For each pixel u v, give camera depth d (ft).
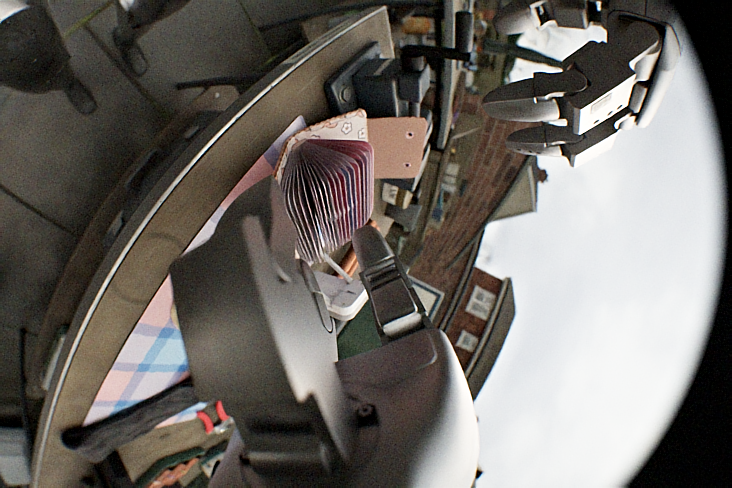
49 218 1.492
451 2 0.994
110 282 0.348
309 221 0.554
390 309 0.295
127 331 0.402
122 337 0.392
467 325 22.087
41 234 1.425
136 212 0.414
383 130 0.687
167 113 2.277
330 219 0.569
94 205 1.931
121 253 0.357
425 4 1.334
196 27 1.991
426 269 19.461
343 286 0.886
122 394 0.405
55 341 1.026
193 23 1.934
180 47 1.992
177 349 0.551
